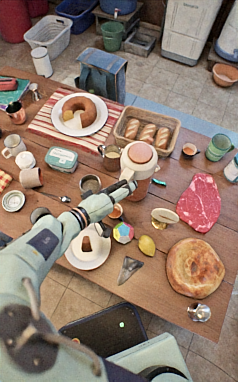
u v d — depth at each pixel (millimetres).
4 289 204
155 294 818
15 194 970
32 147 1090
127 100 1651
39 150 1083
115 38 2423
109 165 988
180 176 1030
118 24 2489
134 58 2572
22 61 2551
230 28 2108
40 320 170
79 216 538
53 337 171
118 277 835
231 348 1371
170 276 811
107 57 1324
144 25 2852
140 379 231
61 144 1099
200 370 1322
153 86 2369
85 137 1115
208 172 1041
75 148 1090
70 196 981
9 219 934
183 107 2245
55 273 1566
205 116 2198
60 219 539
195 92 2342
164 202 974
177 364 511
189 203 953
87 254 873
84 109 1170
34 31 2445
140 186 840
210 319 779
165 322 1439
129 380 215
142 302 806
